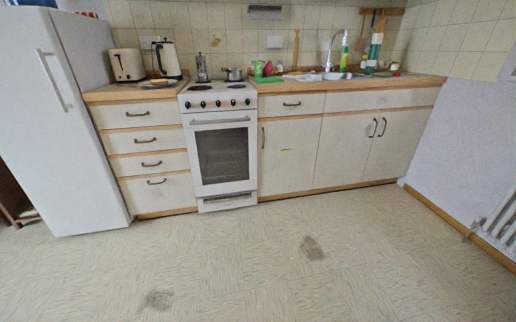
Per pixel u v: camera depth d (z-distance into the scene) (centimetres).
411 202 170.6
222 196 151.7
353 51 179.6
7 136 103.4
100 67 123.8
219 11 146.9
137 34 143.4
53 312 101.7
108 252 131.5
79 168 118.1
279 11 147.4
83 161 116.7
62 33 96.1
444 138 148.7
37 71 94.0
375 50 150.5
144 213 153.2
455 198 144.3
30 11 84.6
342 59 171.3
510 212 107.6
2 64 90.4
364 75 154.4
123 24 139.4
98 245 136.3
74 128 108.0
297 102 130.9
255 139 134.7
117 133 117.2
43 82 96.3
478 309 101.0
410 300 104.9
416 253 128.6
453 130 142.4
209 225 150.7
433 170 158.5
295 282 113.5
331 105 136.8
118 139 118.9
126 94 107.4
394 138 161.2
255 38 159.5
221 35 153.9
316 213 160.4
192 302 105.1
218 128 126.1
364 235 141.3
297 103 131.2
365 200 173.4
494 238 116.5
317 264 122.8
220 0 144.1
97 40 122.9
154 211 146.7
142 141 118.2
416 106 152.3
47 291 110.6
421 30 159.7
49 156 111.8
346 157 160.1
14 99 97.0
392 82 136.0
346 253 129.1
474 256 126.4
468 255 127.0
